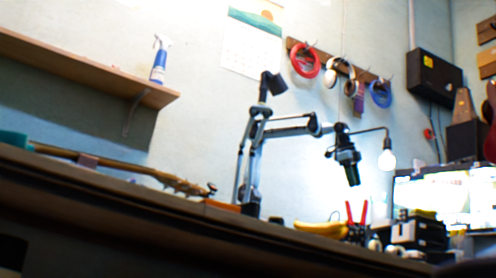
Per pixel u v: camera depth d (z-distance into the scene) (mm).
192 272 2130
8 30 1936
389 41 3074
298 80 2681
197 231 1575
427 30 3269
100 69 2051
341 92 2770
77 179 1439
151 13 2446
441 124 3045
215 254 2003
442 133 3025
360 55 2929
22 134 1542
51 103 2117
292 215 2412
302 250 1705
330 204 2521
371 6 3105
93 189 1462
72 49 2229
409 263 1818
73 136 2111
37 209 1828
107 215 1706
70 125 2121
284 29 2752
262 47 2650
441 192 2514
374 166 2715
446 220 2438
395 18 3166
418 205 2563
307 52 2729
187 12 2531
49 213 1851
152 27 2425
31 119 2063
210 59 2499
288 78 2658
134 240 2021
